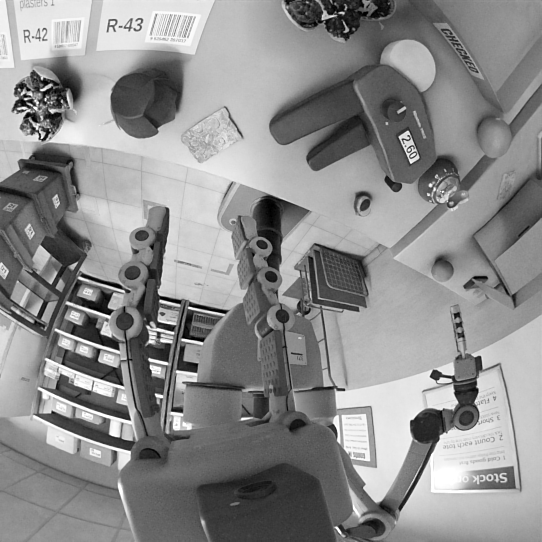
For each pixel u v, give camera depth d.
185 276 2.015
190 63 0.141
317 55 0.140
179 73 0.148
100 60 0.100
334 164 0.258
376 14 0.077
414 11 0.063
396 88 0.132
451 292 0.952
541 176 0.155
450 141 0.196
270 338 0.095
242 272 0.120
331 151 0.213
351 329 1.742
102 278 2.040
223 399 0.378
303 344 0.596
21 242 0.567
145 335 0.077
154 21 0.084
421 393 0.927
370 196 0.299
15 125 0.100
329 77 0.161
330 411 0.503
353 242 1.639
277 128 0.188
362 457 1.067
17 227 0.512
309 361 0.578
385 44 0.112
